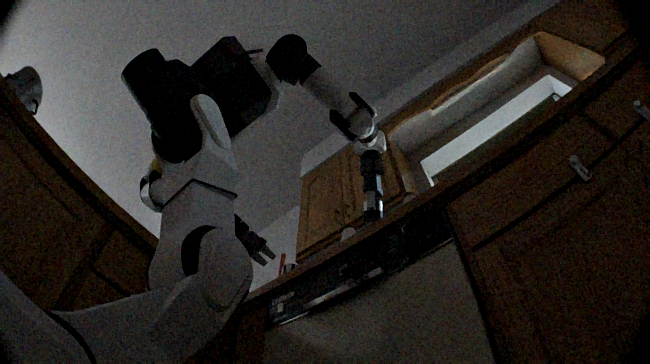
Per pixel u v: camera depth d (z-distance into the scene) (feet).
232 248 1.652
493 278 1.755
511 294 1.587
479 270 1.877
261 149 8.111
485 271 1.833
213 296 1.359
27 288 1.625
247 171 8.485
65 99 7.076
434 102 5.784
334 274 2.838
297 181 8.639
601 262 1.226
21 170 1.992
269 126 7.751
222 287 1.440
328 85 3.056
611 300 1.047
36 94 3.177
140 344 1.042
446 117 6.429
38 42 5.903
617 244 1.188
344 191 5.701
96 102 7.222
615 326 0.940
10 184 1.826
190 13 6.098
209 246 1.548
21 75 2.828
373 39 6.495
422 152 6.736
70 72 6.623
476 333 1.585
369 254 2.709
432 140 6.761
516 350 1.328
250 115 2.761
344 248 2.904
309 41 6.565
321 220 5.586
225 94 2.575
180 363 1.153
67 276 2.023
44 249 1.935
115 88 7.037
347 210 5.239
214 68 2.573
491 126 6.029
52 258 1.987
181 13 6.080
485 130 6.091
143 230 2.947
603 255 1.237
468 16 5.988
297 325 2.701
